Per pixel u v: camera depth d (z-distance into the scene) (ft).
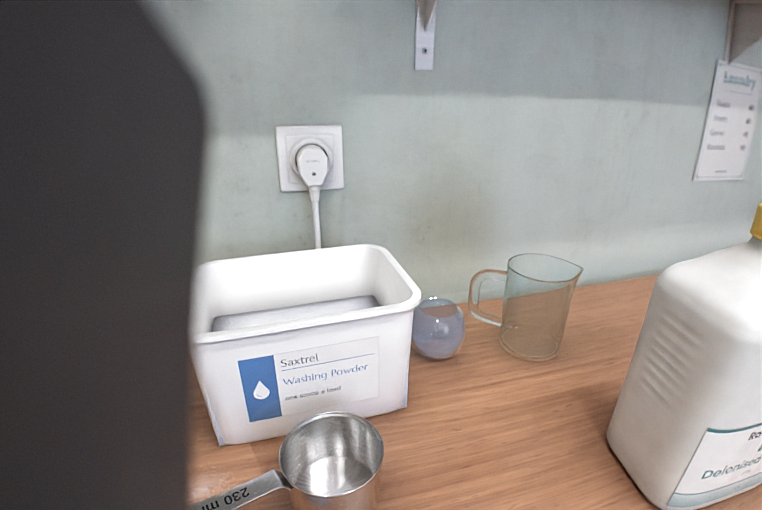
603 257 2.273
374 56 1.567
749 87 2.088
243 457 1.156
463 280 2.083
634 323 1.828
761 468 0.921
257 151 1.592
